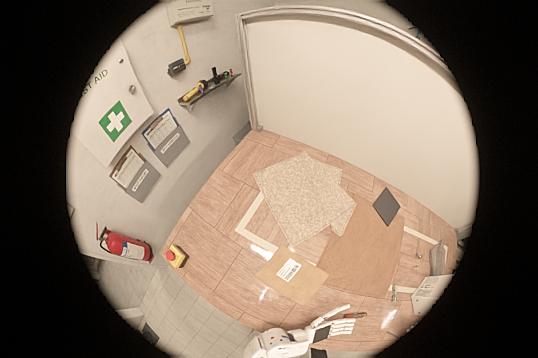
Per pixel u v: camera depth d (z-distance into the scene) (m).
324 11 0.155
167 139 0.689
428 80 0.133
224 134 1.224
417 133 0.284
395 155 0.418
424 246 0.324
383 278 0.313
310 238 0.450
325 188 0.537
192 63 0.567
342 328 0.197
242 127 1.313
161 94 0.513
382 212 0.463
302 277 0.373
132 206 0.558
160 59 0.367
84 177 0.196
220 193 0.556
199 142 0.988
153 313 0.558
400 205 0.472
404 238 0.383
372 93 0.314
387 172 0.504
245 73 0.472
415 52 0.105
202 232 0.468
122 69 0.172
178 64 0.448
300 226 0.472
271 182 0.571
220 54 0.694
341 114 0.452
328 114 0.484
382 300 0.255
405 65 0.162
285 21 0.240
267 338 0.180
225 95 0.992
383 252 0.375
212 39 0.548
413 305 0.163
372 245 0.402
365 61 0.243
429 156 0.289
